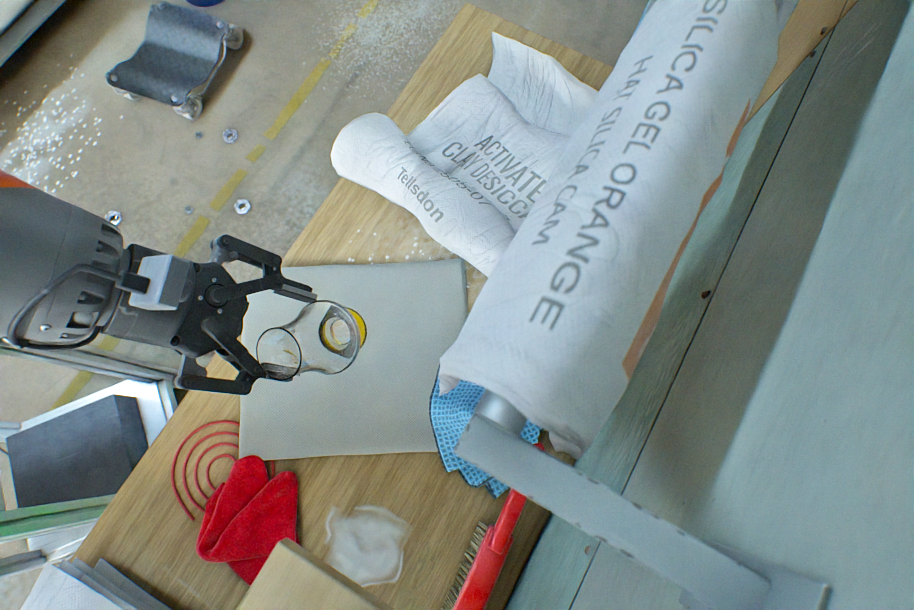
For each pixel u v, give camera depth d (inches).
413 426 30.04
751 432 13.30
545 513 28.75
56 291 13.46
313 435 29.94
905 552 7.57
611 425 26.40
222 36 71.03
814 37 28.88
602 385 10.46
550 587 22.07
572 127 35.08
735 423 14.34
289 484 28.69
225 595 27.69
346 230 33.72
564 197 11.07
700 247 28.29
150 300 13.67
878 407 9.58
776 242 18.41
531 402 9.25
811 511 9.80
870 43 20.01
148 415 55.42
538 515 28.72
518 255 11.31
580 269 9.91
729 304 19.58
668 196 10.67
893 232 12.03
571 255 10.05
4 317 13.13
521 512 28.77
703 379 18.14
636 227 10.25
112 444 50.76
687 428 17.24
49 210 13.74
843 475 9.51
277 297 32.31
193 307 17.07
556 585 21.47
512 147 33.16
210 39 71.12
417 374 30.87
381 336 31.60
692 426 16.94
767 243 19.18
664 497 16.14
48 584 25.46
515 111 33.55
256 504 28.07
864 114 17.05
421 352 31.24
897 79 16.10
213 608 27.52
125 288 13.44
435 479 29.30
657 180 10.47
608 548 18.26
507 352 9.57
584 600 17.86
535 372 9.35
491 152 33.83
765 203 21.81
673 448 17.46
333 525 28.64
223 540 27.16
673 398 19.97
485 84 33.47
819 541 9.23
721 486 13.31
